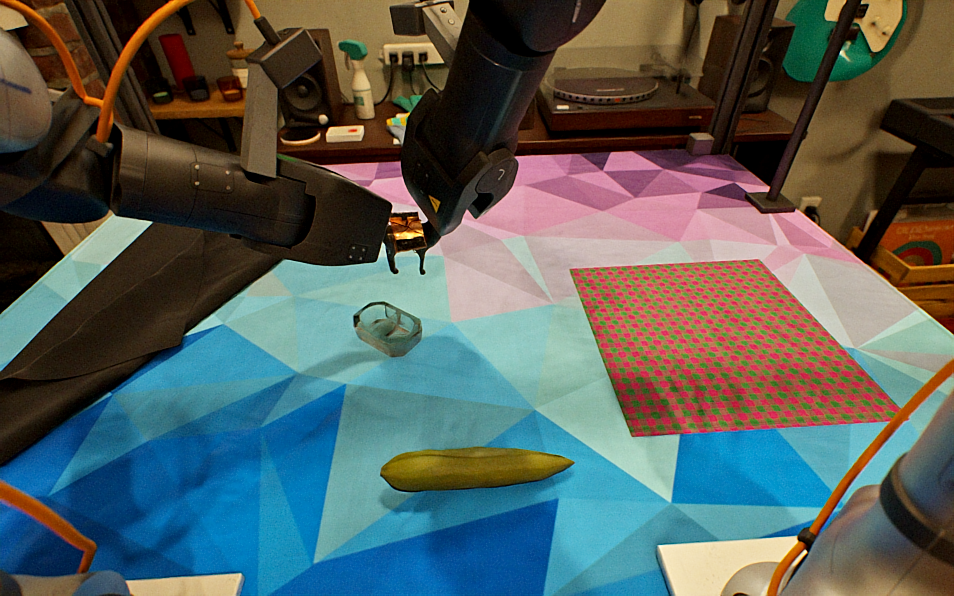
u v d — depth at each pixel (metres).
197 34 1.396
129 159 0.315
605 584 0.363
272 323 0.612
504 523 0.401
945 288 1.663
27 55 0.260
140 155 0.319
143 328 0.605
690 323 0.591
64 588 0.241
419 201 0.448
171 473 0.446
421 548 0.387
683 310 0.611
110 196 0.325
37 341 0.595
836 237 1.922
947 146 1.333
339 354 0.565
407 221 0.493
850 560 0.236
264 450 0.464
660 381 0.519
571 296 0.641
